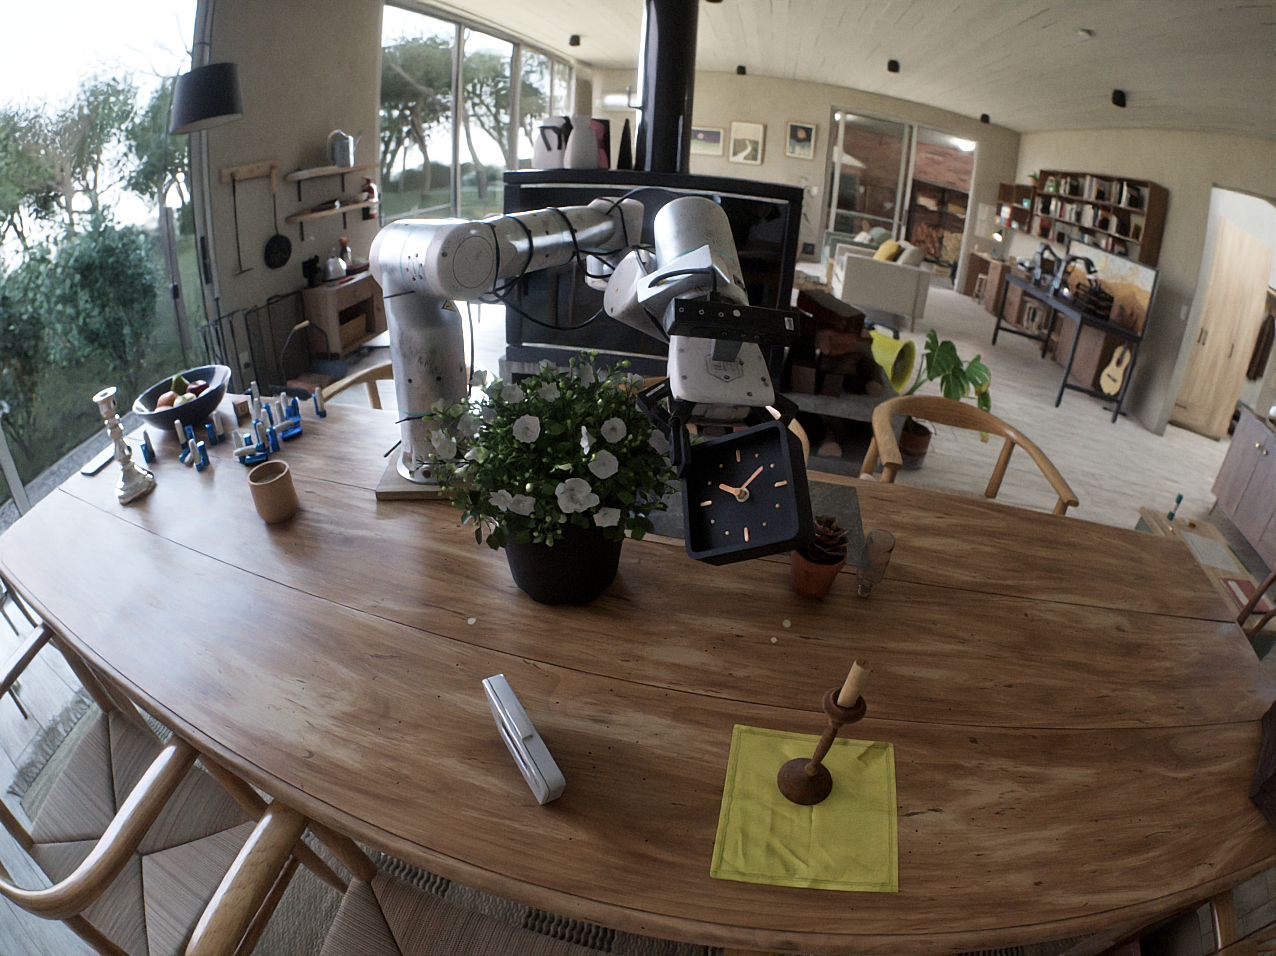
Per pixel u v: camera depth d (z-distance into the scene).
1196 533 1.280
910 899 0.402
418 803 0.479
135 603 0.632
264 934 0.785
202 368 1.238
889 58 4.383
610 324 2.423
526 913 0.975
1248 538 2.069
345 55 2.783
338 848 0.563
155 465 0.972
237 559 0.752
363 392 3.195
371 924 0.578
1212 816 0.374
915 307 4.913
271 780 0.467
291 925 0.827
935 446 2.958
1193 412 3.776
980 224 7.098
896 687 0.633
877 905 0.401
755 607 0.752
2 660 1.110
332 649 0.633
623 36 5.021
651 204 2.112
